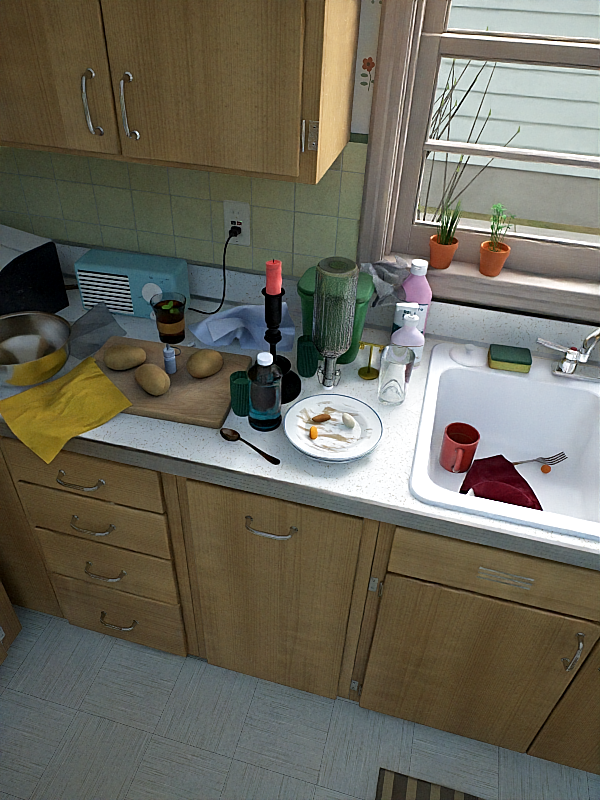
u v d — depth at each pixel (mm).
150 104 1055
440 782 1552
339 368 1421
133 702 1684
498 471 1436
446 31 1261
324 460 1142
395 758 1594
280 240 1519
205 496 1222
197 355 1316
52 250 1497
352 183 1386
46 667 1754
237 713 1671
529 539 1036
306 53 960
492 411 1473
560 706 1338
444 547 1127
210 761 1572
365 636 1410
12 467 1339
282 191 1441
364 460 1176
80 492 1328
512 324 1469
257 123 1026
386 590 1252
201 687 1724
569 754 1449
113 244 1657
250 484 1141
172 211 1549
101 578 1464
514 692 1353
